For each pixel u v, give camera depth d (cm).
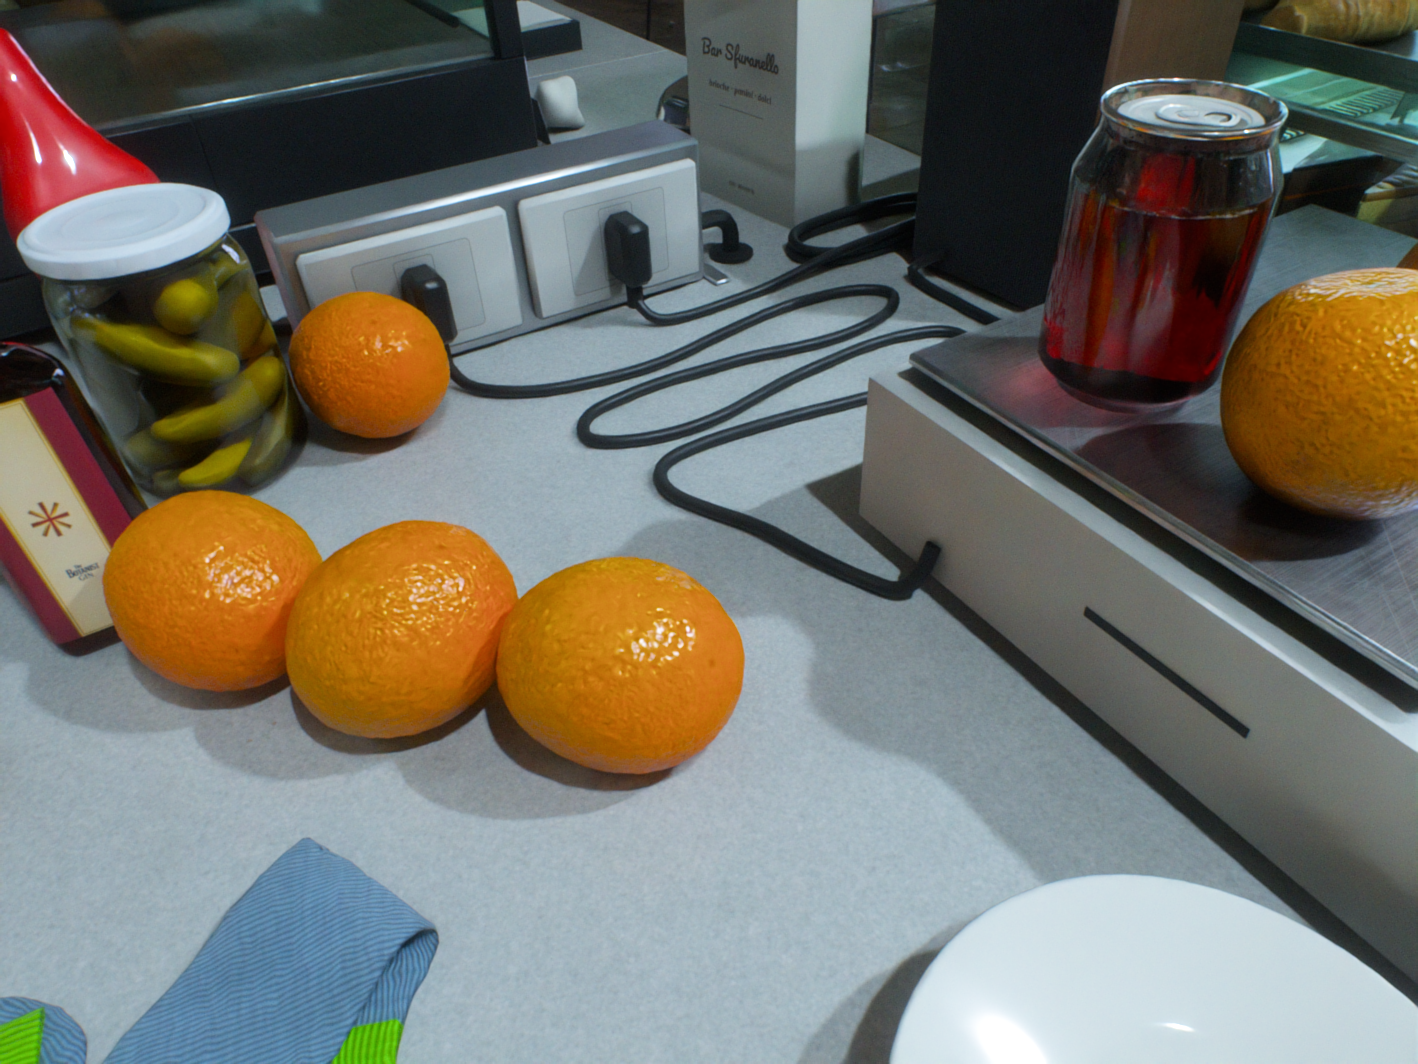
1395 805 26.9
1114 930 28.0
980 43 56.2
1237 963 27.2
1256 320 29.8
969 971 27.0
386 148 67.3
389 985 30.4
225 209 45.1
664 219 62.1
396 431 51.8
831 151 71.8
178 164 61.4
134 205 45.3
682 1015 29.7
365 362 48.4
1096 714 37.8
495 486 50.4
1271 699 29.2
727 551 45.9
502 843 34.5
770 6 65.4
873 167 82.4
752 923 31.9
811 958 30.9
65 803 36.4
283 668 38.5
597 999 30.2
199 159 61.9
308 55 69.5
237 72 66.8
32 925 32.8
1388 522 30.8
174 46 72.9
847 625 41.9
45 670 41.7
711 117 74.9
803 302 63.6
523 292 60.7
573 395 56.8
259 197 64.8
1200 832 33.8
